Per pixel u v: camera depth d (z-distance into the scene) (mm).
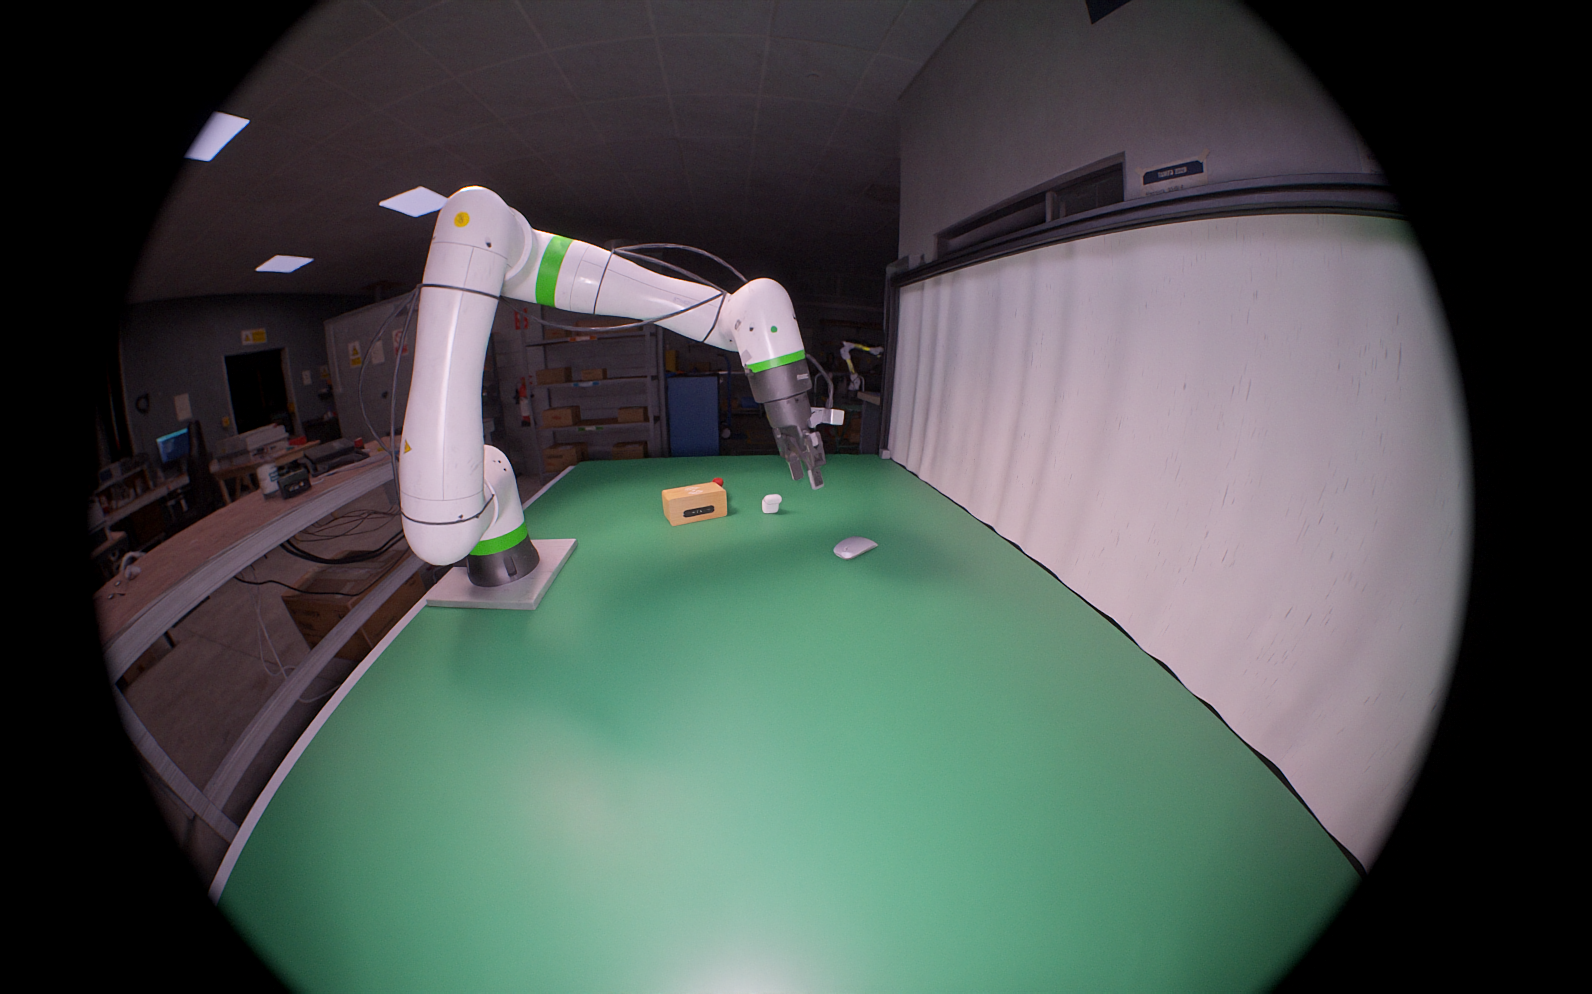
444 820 236
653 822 291
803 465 1437
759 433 5451
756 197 3454
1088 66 501
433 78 839
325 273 2579
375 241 2458
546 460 3215
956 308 1007
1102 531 591
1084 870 209
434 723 339
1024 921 183
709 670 495
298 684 588
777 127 2077
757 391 595
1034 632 554
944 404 1144
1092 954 134
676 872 247
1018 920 185
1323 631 187
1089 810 266
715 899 228
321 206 1373
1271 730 229
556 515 958
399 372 2908
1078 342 605
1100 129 590
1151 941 119
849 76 1449
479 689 407
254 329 2075
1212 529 371
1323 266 138
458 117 1259
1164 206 320
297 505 679
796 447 635
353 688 342
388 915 125
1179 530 432
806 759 371
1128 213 387
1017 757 348
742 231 4622
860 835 286
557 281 490
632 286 546
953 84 1118
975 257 813
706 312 606
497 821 255
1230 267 275
